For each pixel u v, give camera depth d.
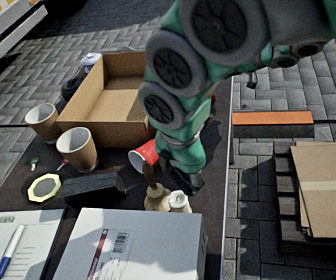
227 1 0.199
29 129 2.442
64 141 0.872
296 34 0.194
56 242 0.741
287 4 0.177
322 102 2.022
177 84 0.293
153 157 0.822
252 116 1.978
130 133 0.879
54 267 0.695
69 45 3.480
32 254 0.725
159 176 0.829
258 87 2.266
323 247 1.336
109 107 1.100
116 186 0.758
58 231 0.758
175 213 0.588
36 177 0.917
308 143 1.591
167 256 0.530
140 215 0.600
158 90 0.326
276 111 2.004
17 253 0.735
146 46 0.286
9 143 2.359
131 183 0.830
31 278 0.681
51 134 0.983
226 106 0.985
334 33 0.193
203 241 0.594
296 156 1.541
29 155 0.998
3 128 2.526
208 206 0.732
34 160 0.972
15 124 2.531
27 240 0.756
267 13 0.190
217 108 0.987
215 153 0.849
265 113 1.975
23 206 0.845
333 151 1.519
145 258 0.535
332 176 1.419
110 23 3.715
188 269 0.507
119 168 0.879
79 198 0.766
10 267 0.711
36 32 3.981
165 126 0.369
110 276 0.523
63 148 0.865
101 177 0.778
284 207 1.377
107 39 3.397
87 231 0.597
